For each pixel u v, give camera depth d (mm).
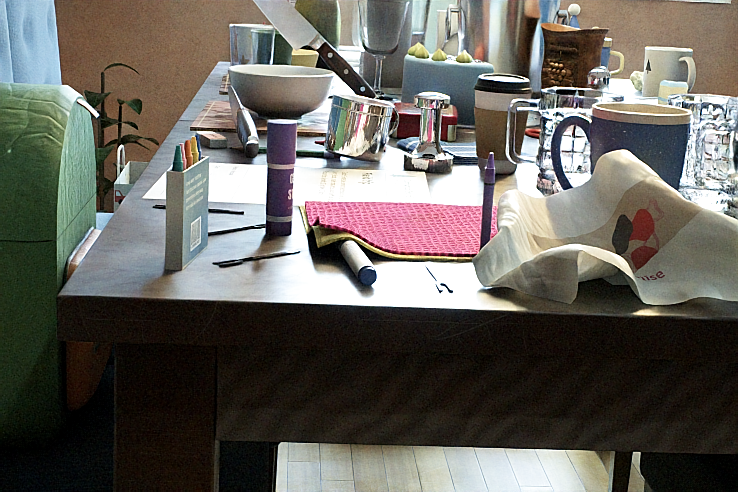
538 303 929
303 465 2517
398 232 1114
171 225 964
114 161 3678
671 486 1526
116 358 937
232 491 1260
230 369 942
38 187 1232
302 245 1070
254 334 902
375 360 946
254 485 1282
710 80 3710
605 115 1125
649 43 3677
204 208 1026
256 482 1291
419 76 1868
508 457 2609
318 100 1765
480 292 951
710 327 917
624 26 3662
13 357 1258
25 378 1264
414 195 1308
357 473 2492
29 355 1259
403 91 1918
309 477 2462
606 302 941
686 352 921
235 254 1028
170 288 920
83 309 891
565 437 967
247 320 899
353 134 1469
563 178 1187
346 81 2031
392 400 954
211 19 3600
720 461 1406
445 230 1129
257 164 1447
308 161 1484
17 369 1261
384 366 948
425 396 954
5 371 1261
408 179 1396
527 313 908
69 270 1289
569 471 2554
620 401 963
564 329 912
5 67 1891
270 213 1097
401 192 1321
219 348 938
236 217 1165
